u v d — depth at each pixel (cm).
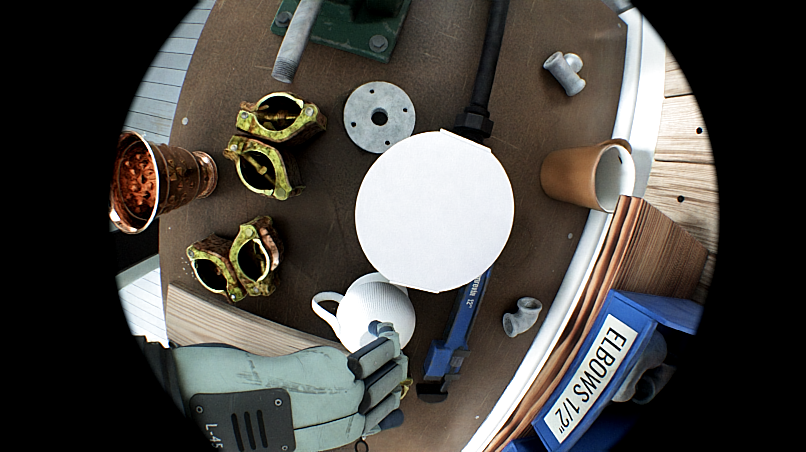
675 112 20.4
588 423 9.6
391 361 13.5
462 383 36.9
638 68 27.6
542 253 33.8
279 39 22.3
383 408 11.6
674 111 20.5
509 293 34.2
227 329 22.3
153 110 84.9
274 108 23.1
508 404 37.5
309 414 8.1
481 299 31.2
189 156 19.2
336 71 24.3
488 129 24.4
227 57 21.6
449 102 27.1
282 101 22.6
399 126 25.1
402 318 23.7
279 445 7.1
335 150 26.2
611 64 29.5
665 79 21.5
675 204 19.9
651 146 25.3
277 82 23.4
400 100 24.6
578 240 34.6
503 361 37.3
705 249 14.5
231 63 21.8
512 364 38.0
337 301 29.2
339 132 25.9
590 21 27.4
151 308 104.3
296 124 20.7
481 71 24.1
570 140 30.8
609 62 29.4
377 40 22.5
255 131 20.2
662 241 12.4
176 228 24.4
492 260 23.3
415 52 25.2
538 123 29.5
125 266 41.1
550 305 36.4
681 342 14.7
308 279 28.7
